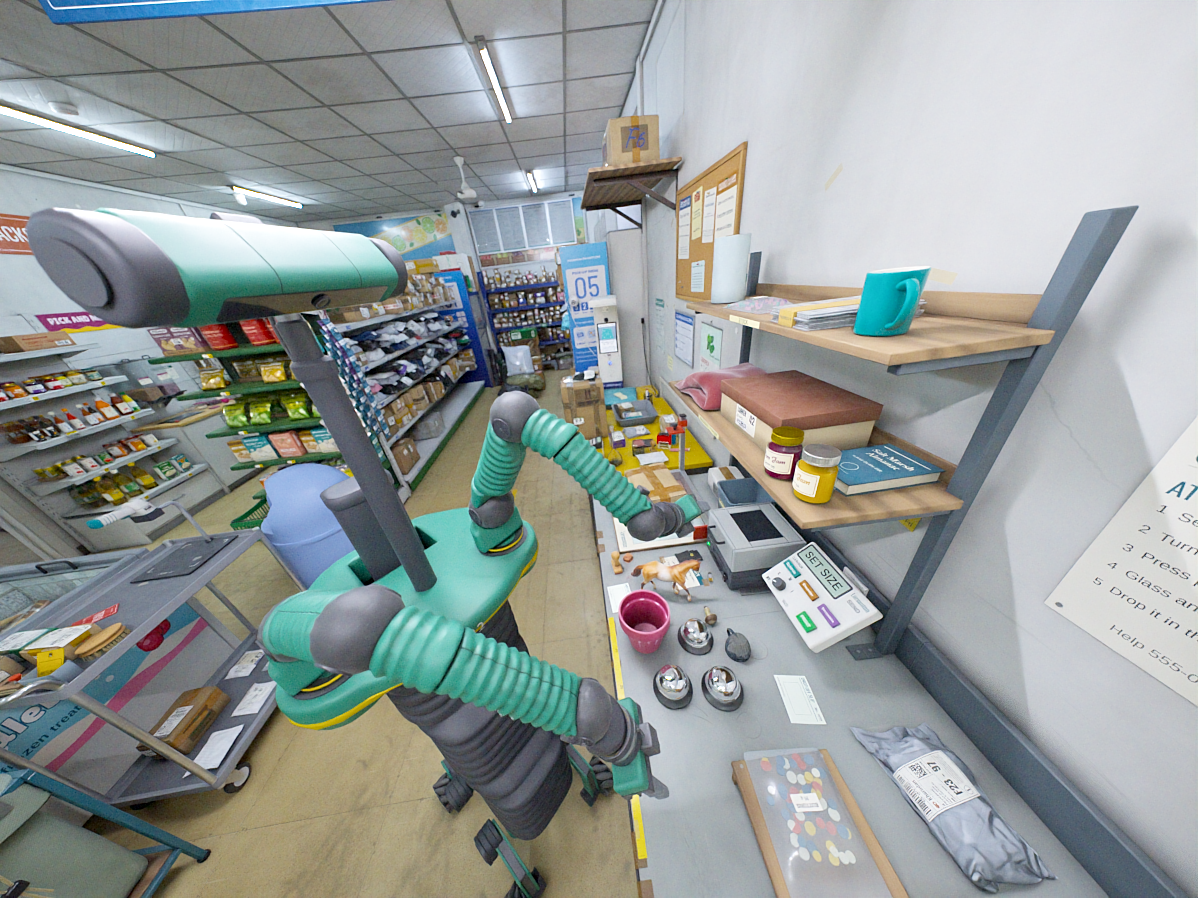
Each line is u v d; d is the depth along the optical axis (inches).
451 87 102.91
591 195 98.75
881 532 36.83
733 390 39.13
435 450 166.01
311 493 70.24
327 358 21.55
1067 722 24.21
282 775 61.64
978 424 24.16
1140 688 20.75
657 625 39.91
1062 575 23.22
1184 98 17.02
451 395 237.36
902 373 20.85
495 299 264.46
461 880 48.57
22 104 92.59
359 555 32.72
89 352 134.58
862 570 40.25
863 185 33.74
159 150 123.13
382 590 16.29
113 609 54.26
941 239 27.57
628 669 36.97
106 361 138.76
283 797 58.96
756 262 49.49
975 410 26.71
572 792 55.00
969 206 25.54
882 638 35.21
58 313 128.36
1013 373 21.95
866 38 31.93
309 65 87.15
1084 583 22.15
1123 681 21.35
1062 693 24.20
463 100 110.77
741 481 55.15
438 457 168.12
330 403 22.00
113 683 61.59
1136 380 19.22
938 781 26.37
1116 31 18.69
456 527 38.05
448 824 53.52
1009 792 26.69
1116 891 22.16
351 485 30.67
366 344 129.21
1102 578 21.36
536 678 16.90
